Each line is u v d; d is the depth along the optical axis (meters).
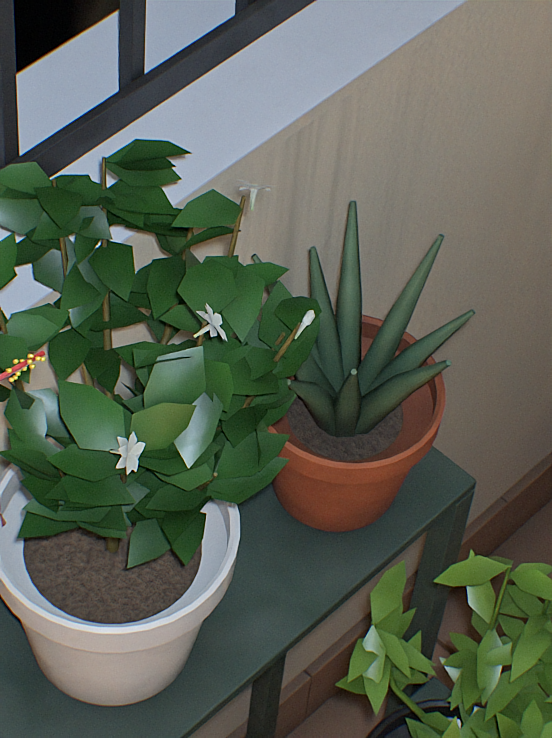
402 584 1.418
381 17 1.431
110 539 1.312
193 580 1.315
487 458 2.121
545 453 2.264
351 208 1.381
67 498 1.099
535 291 1.920
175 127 1.358
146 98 1.348
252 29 1.394
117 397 1.255
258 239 1.434
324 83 1.390
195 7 1.426
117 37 1.404
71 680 1.354
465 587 2.277
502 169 1.682
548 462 2.267
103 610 1.298
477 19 1.478
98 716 1.379
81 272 1.204
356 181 1.493
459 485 1.507
